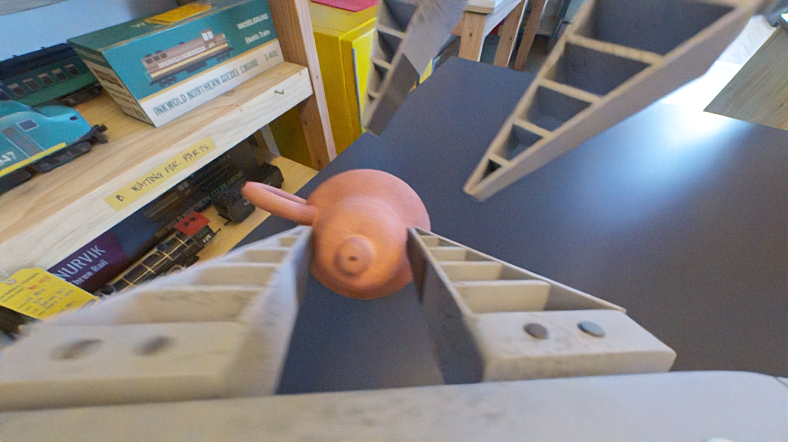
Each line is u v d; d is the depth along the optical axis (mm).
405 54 131
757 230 495
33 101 534
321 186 147
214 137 571
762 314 402
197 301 66
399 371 357
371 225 108
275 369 71
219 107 590
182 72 543
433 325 84
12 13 550
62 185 446
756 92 1258
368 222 108
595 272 444
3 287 387
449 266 86
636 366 53
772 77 1203
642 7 83
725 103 1444
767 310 406
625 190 556
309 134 889
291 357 367
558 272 444
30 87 524
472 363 55
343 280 112
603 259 458
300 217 131
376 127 145
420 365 361
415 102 762
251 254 92
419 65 140
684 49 74
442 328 75
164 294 65
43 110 439
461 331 61
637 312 404
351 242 97
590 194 549
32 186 445
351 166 600
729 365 361
